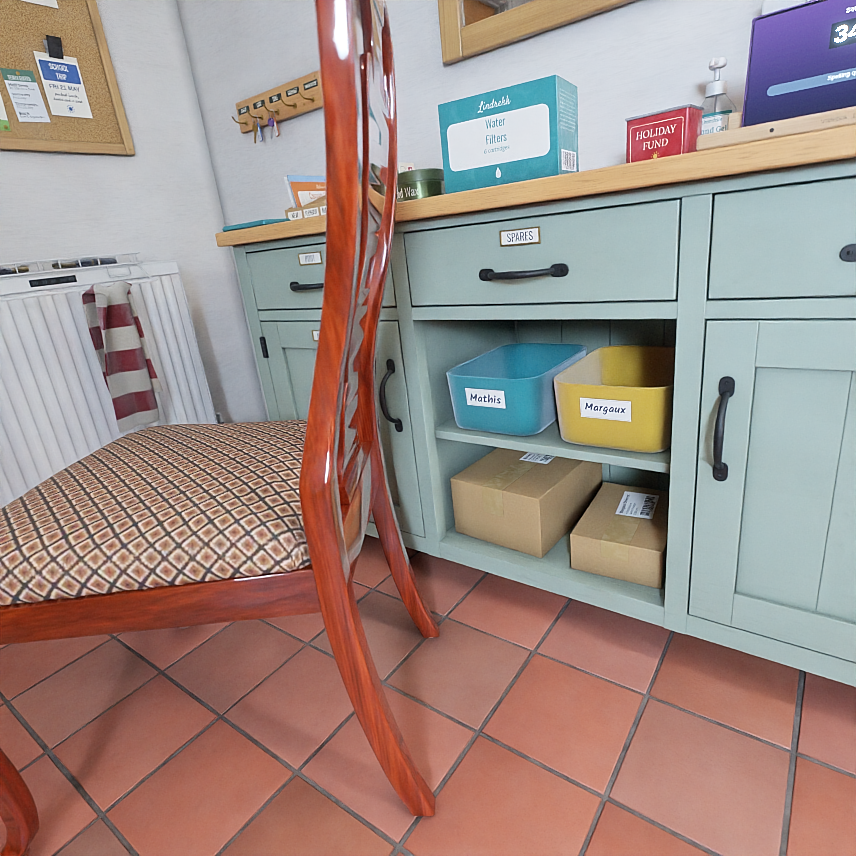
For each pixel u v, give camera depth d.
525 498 1.033
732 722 0.818
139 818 0.777
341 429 0.694
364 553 1.379
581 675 0.934
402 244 0.958
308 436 0.566
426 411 1.067
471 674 0.963
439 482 1.132
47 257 1.504
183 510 0.624
